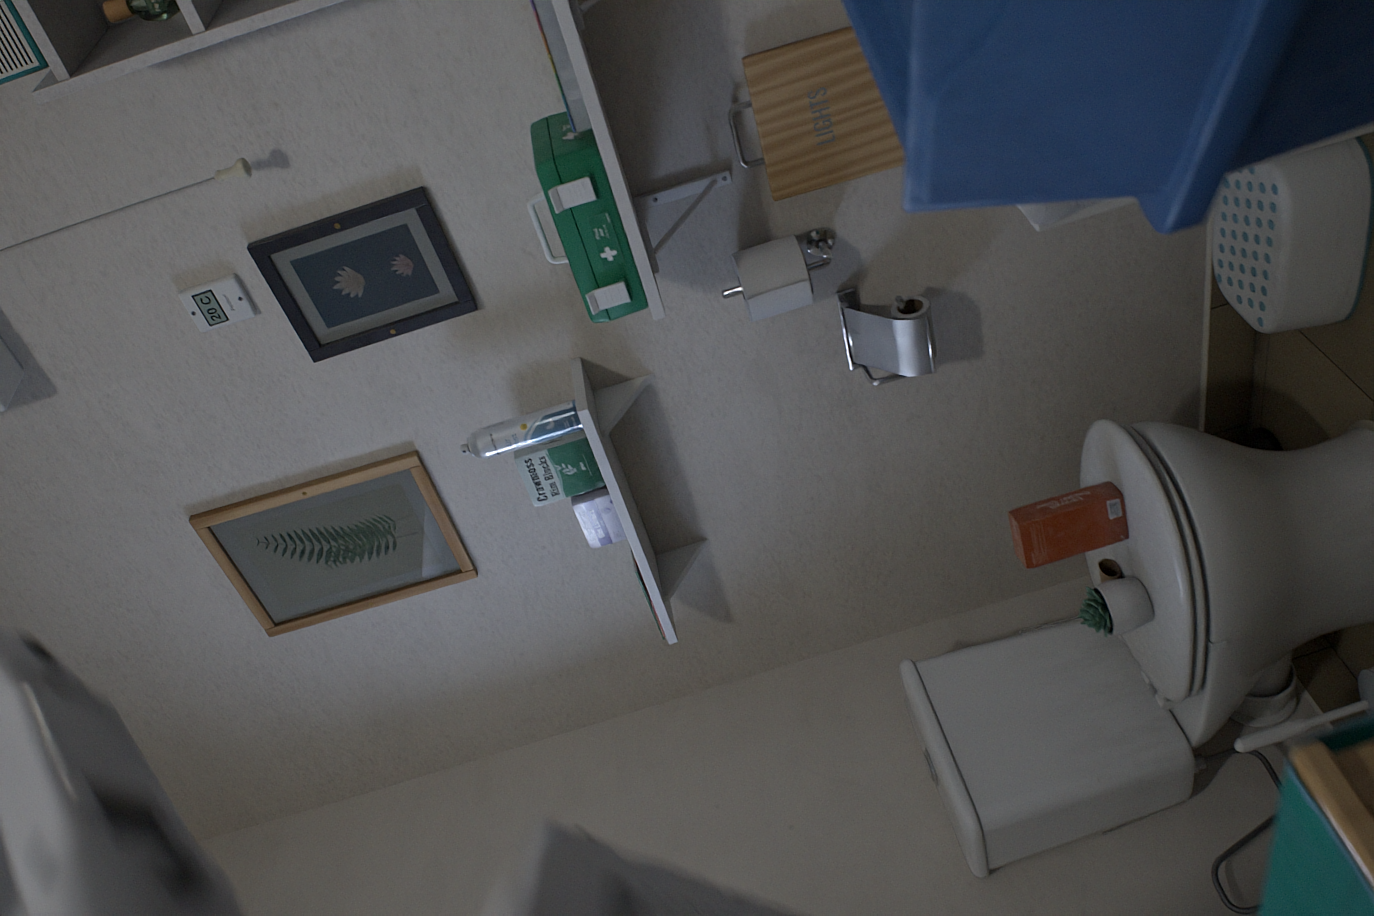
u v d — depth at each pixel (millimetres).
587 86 1376
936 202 659
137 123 1540
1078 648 2088
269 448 1888
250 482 1922
